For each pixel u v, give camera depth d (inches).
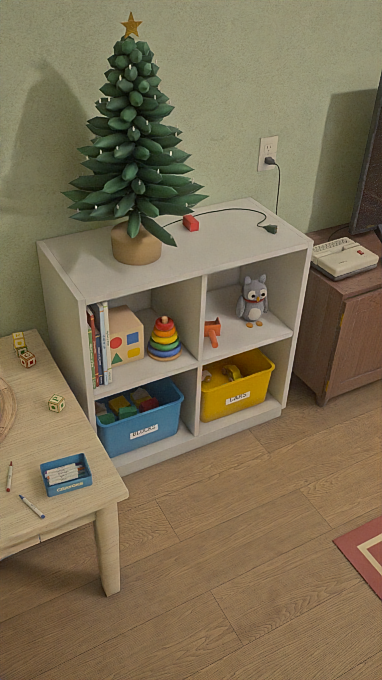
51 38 60.24
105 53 63.54
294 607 67.52
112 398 88.46
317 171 86.77
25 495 56.42
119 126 57.56
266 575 70.54
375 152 79.56
